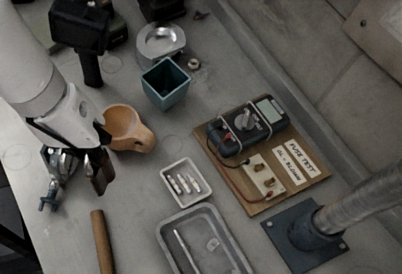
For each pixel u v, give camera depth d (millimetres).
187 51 935
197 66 903
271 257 732
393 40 573
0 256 1453
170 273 737
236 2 898
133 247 763
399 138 647
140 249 760
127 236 772
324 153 799
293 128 814
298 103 808
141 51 884
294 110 831
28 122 446
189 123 859
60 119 451
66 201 813
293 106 828
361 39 611
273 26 810
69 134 484
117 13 925
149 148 786
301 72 790
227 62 912
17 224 1495
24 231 1497
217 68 908
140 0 982
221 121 789
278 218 749
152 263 747
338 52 681
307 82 786
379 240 727
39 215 807
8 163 861
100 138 516
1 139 887
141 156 838
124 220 786
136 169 827
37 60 378
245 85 883
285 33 785
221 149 778
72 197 816
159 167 824
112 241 771
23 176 845
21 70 368
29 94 396
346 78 688
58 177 779
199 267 734
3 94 396
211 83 894
